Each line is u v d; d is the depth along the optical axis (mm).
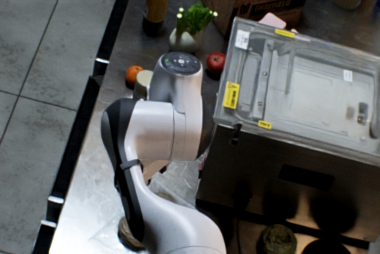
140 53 2716
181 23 2638
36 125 3376
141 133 1526
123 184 1475
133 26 2781
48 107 3440
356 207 2315
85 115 2639
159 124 1534
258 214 2428
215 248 1394
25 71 3530
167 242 1398
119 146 1505
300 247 2385
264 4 2767
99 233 2301
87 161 2435
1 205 3130
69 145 2561
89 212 2335
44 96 3469
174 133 1537
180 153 1555
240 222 2401
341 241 2420
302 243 2394
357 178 2235
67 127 3397
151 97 1622
